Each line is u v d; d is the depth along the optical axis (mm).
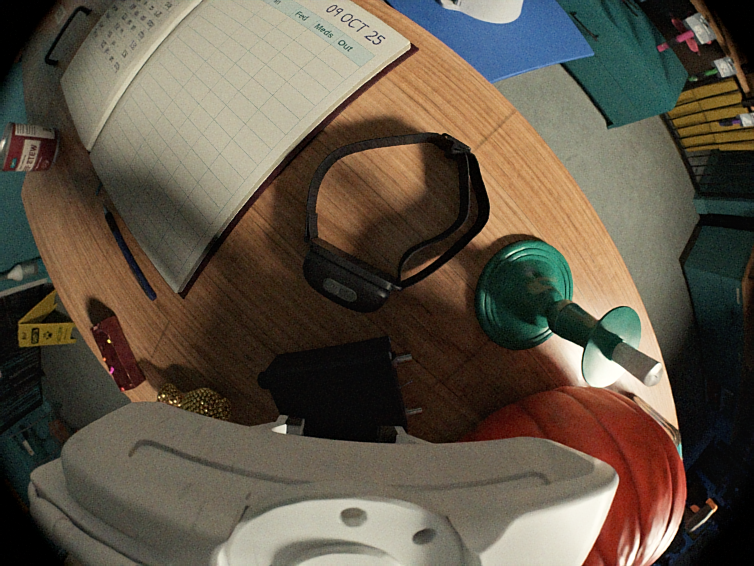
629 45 524
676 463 92
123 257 233
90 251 232
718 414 1123
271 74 188
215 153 202
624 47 546
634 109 754
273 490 65
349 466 85
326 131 211
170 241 217
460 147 186
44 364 1425
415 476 82
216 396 245
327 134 212
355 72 188
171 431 76
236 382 259
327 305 240
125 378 235
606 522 82
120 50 166
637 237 1131
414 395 258
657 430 121
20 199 596
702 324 1102
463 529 51
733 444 1345
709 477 1460
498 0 265
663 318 1226
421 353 248
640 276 1175
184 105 191
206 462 67
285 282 237
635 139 1019
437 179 218
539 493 52
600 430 134
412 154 215
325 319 243
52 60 141
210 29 173
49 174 207
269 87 190
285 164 214
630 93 707
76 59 156
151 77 181
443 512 60
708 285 915
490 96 202
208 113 194
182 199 209
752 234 582
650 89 594
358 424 217
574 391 191
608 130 1023
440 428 266
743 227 902
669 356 1286
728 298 757
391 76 200
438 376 253
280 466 76
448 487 77
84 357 1348
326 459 88
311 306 241
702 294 1005
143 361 259
